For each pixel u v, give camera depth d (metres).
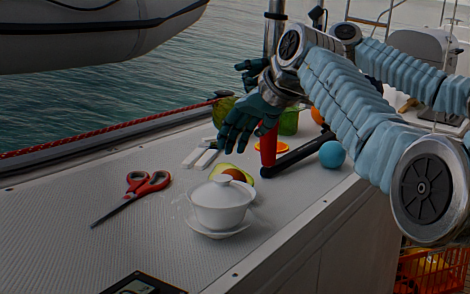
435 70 0.874
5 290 0.509
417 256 1.866
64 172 0.780
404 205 0.383
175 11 2.285
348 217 0.962
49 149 0.836
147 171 0.849
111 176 0.800
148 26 2.024
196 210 0.661
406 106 2.559
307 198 0.861
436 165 0.370
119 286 0.527
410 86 0.871
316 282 0.864
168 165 0.892
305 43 0.583
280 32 1.430
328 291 0.939
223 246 0.668
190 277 0.585
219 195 0.664
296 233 0.743
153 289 0.537
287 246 0.721
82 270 0.550
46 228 0.617
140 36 2.010
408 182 0.387
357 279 1.126
